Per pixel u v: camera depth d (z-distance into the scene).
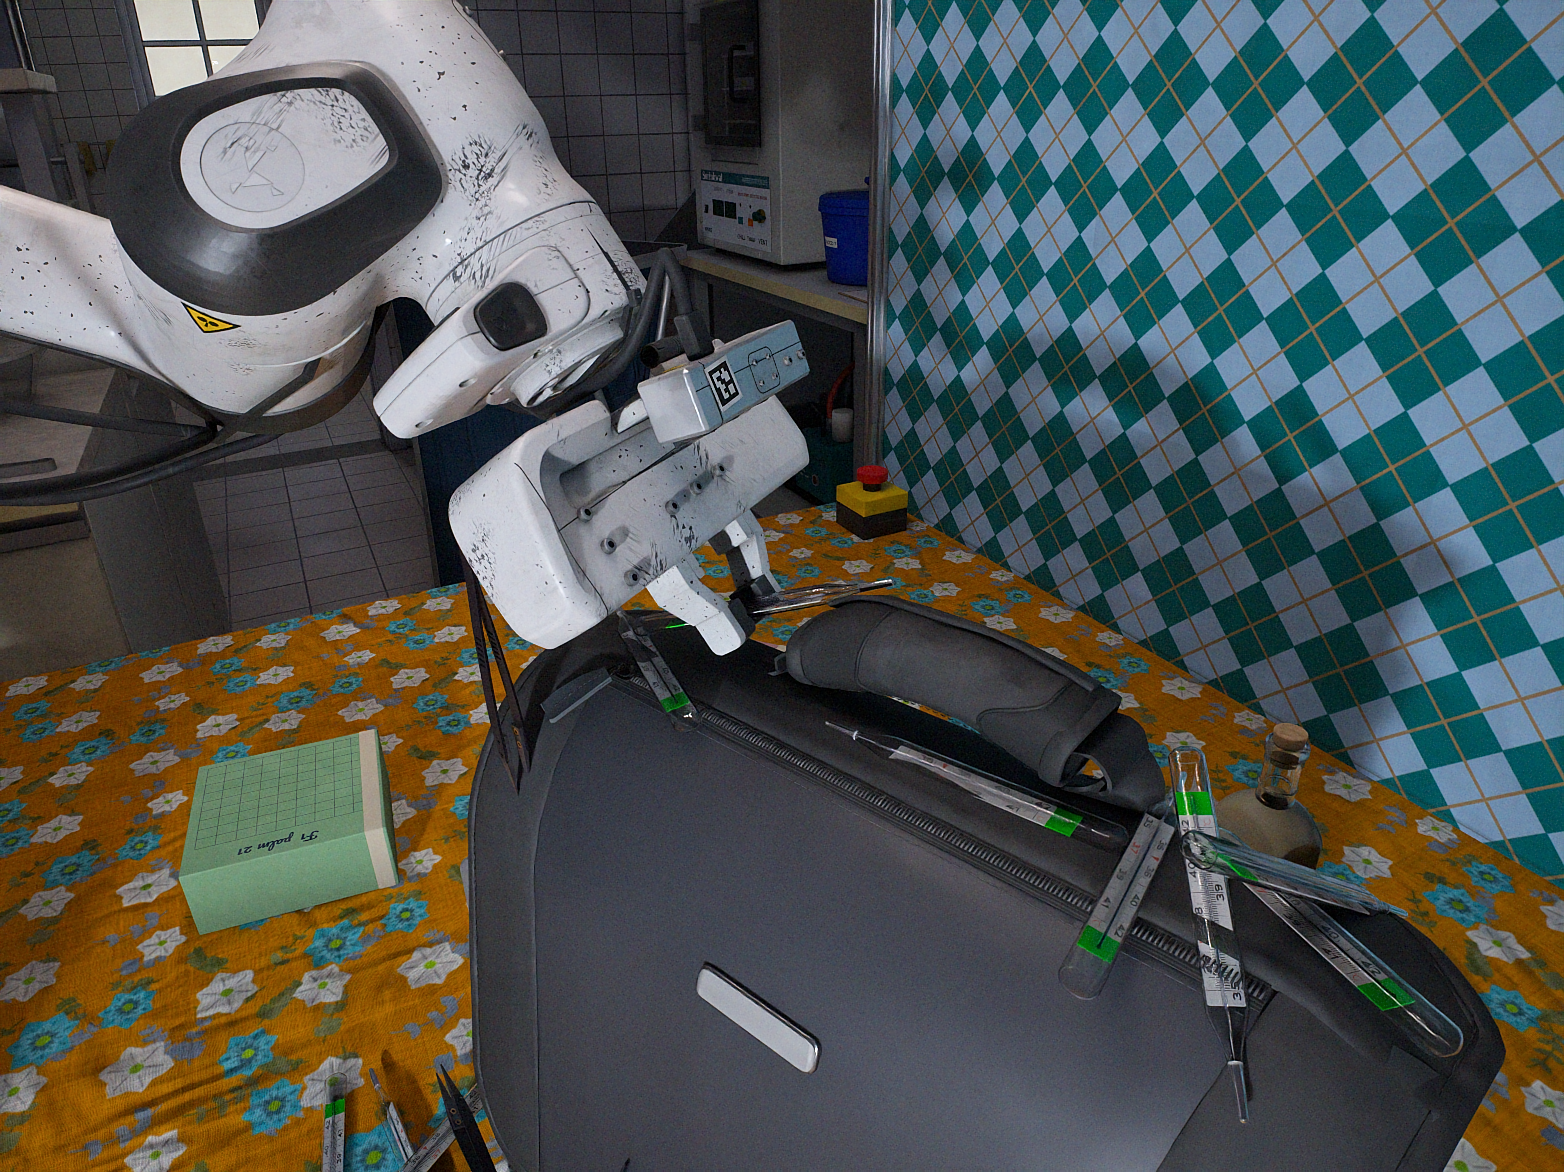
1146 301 0.917
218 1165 0.524
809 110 2.232
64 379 1.555
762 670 0.446
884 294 1.283
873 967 0.335
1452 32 0.639
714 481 0.446
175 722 0.915
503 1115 0.464
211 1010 0.618
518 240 0.390
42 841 0.764
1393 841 0.743
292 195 0.343
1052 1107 0.293
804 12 2.143
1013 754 0.362
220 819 0.706
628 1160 0.409
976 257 1.115
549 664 0.480
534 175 0.400
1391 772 0.795
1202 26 0.802
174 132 0.329
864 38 2.229
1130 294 0.932
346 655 1.024
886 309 1.293
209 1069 0.578
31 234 0.410
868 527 1.267
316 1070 0.578
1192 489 0.916
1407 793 0.786
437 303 0.405
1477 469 0.687
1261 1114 0.267
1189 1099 0.278
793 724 0.407
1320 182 0.744
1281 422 0.819
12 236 0.406
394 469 3.855
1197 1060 0.282
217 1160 0.526
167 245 0.333
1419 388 0.711
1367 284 0.729
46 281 0.412
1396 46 0.672
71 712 0.931
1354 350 0.749
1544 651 0.672
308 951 0.662
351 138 0.354
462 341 0.351
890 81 1.176
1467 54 0.634
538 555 0.357
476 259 0.390
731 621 0.432
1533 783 0.696
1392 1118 0.260
